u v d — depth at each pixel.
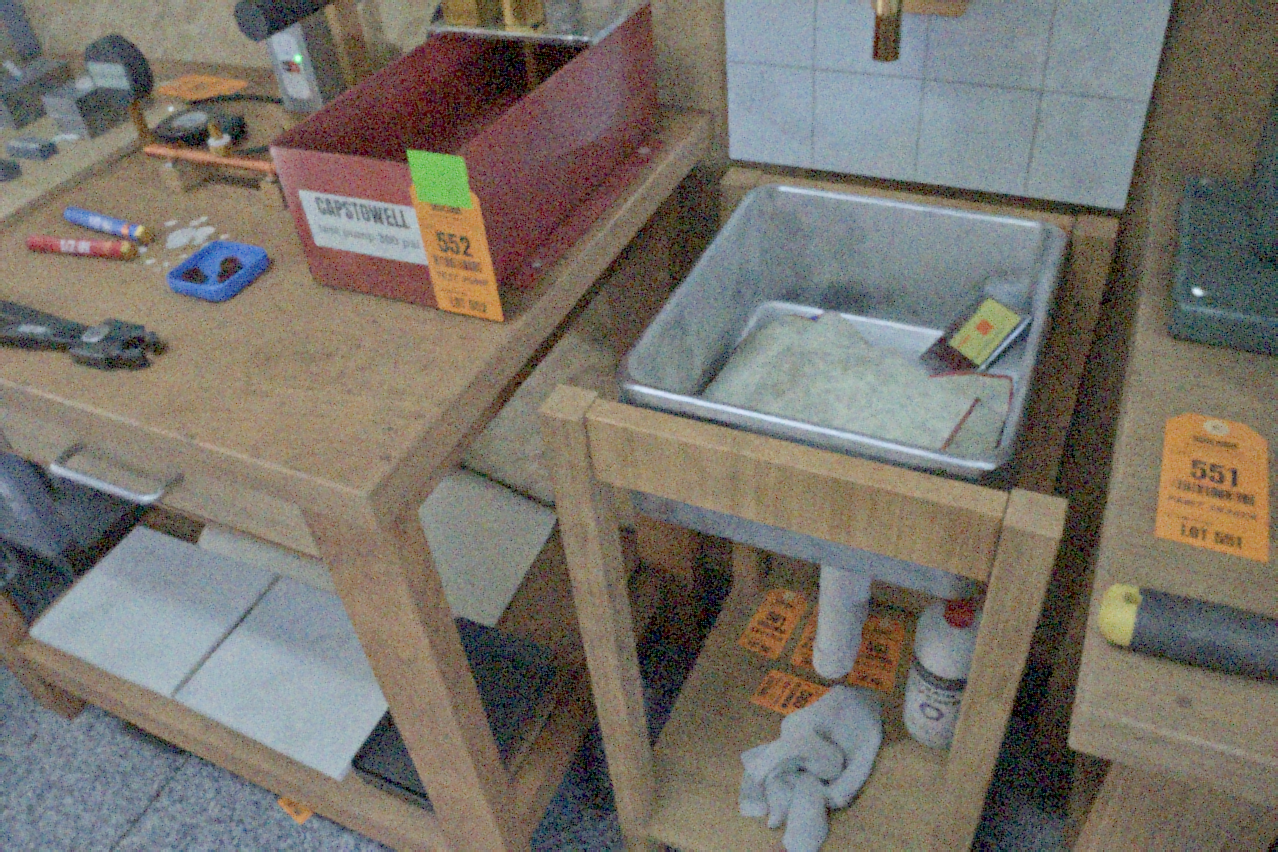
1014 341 0.942
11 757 1.569
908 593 1.409
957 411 0.831
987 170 0.963
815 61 0.969
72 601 1.532
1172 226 0.810
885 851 1.161
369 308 0.820
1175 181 0.865
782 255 1.069
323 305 0.831
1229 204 0.773
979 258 0.971
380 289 0.821
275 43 1.070
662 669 1.599
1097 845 0.618
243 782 1.505
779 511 0.758
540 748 1.305
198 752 1.396
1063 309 0.980
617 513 1.581
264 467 0.685
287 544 0.840
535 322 0.806
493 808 1.029
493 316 0.780
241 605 1.496
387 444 0.686
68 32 1.424
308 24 1.054
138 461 0.867
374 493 0.657
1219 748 0.462
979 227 0.951
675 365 0.908
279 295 0.850
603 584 0.910
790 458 0.727
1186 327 0.685
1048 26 0.857
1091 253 0.932
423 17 1.146
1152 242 0.794
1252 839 0.552
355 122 0.859
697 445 0.751
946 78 0.924
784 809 1.183
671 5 1.009
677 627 1.603
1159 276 0.757
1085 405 1.094
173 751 1.496
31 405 0.793
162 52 1.366
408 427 0.698
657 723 1.525
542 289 0.818
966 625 1.125
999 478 0.702
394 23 1.169
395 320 0.803
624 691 1.023
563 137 0.862
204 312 0.840
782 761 1.200
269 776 1.314
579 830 1.403
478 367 0.745
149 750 1.561
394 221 0.763
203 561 1.573
